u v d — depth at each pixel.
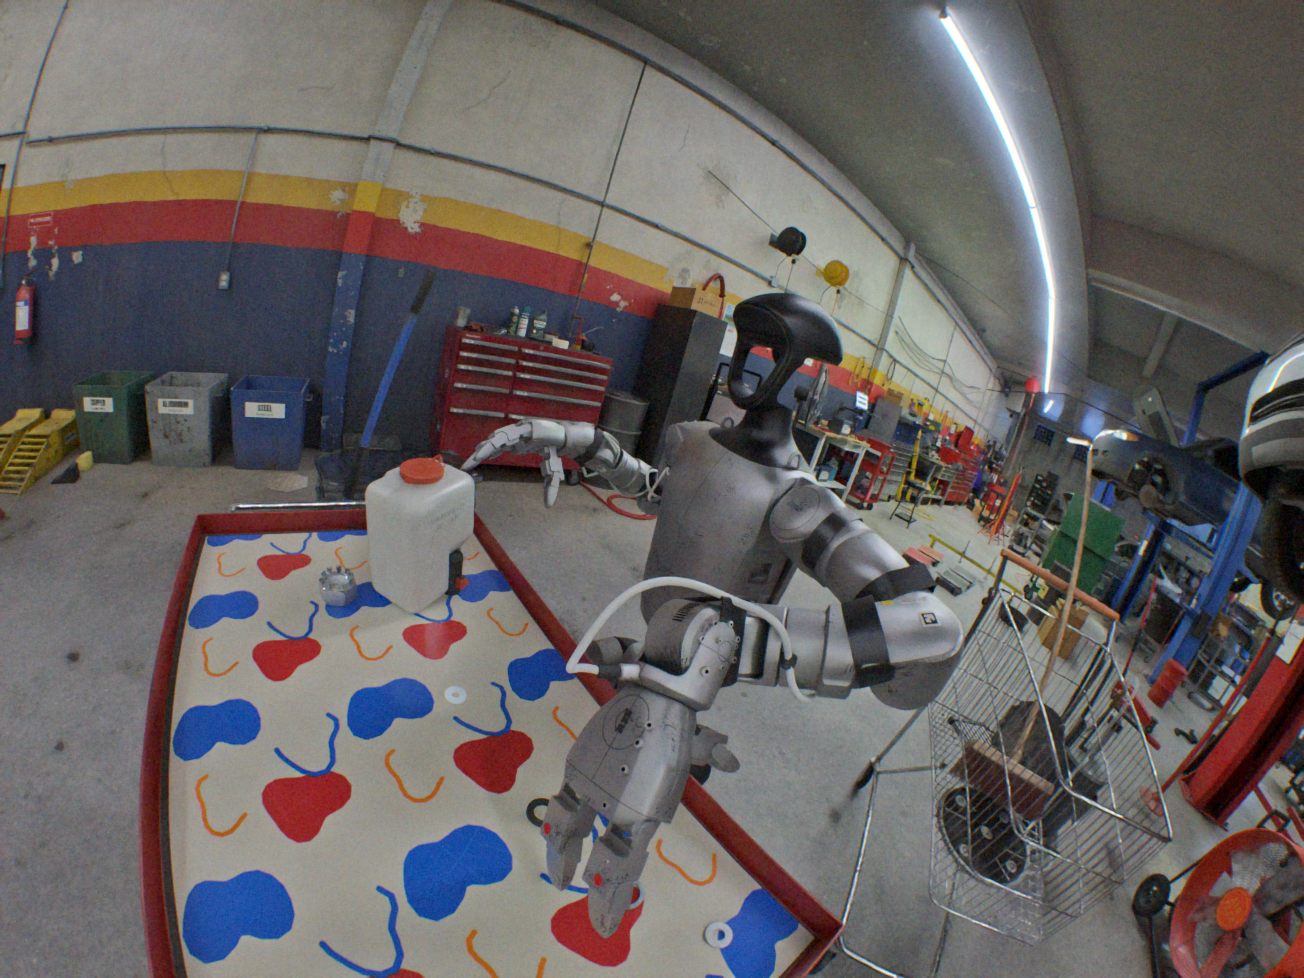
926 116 2.189
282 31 1.346
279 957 0.136
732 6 1.842
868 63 1.921
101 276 1.458
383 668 0.434
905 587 0.290
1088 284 2.983
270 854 0.205
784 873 0.279
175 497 1.722
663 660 0.274
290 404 2.246
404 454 2.260
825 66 2.188
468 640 0.519
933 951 0.614
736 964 0.215
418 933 0.199
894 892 0.850
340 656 0.425
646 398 3.724
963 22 1.045
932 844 0.595
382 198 2.338
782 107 3.060
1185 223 1.260
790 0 1.585
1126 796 0.985
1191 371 3.006
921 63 1.626
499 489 3.042
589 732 0.269
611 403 3.356
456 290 2.875
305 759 0.298
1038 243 2.900
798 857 1.004
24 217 0.821
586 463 0.773
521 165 2.650
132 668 0.847
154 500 1.618
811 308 0.437
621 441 3.462
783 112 3.144
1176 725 1.514
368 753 0.332
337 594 0.489
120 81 0.845
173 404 1.826
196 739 0.255
